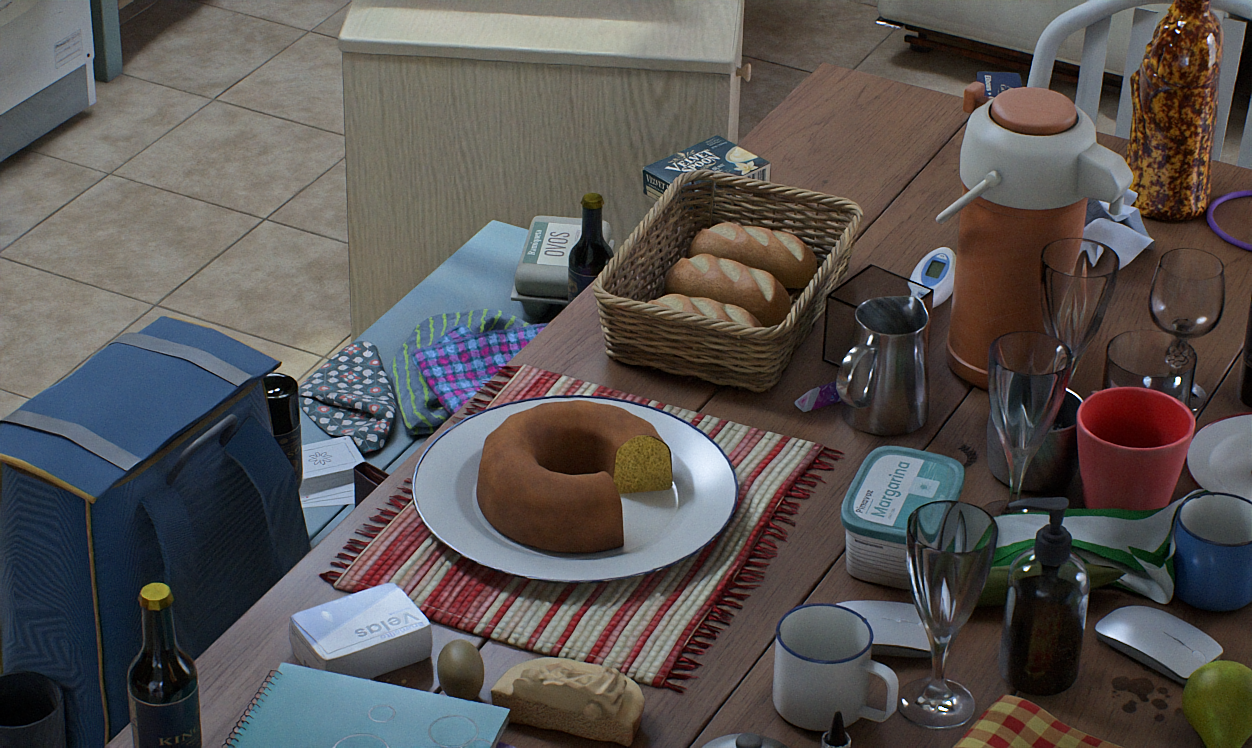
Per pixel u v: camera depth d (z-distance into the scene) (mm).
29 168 4873
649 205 4037
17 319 4485
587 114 3970
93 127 4996
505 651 2599
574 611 2643
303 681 2492
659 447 2768
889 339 2844
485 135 3998
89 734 2878
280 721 2448
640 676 2569
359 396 3466
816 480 2829
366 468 3192
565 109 3969
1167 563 2650
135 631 2826
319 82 5152
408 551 2711
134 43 5257
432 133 4003
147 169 4880
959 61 5284
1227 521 2702
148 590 2328
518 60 3929
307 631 2556
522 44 3930
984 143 2837
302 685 2488
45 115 4910
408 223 4080
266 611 2637
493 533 2730
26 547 2804
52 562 2794
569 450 2796
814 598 2674
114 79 5142
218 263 4637
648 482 2787
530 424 2772
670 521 2753
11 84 4798
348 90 3978
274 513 2918
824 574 2709
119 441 2789
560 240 3671
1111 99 5177
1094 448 2735
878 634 2597
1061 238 2875
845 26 5389
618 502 2693
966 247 2911
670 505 2775
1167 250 3208
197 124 5014
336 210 4784
